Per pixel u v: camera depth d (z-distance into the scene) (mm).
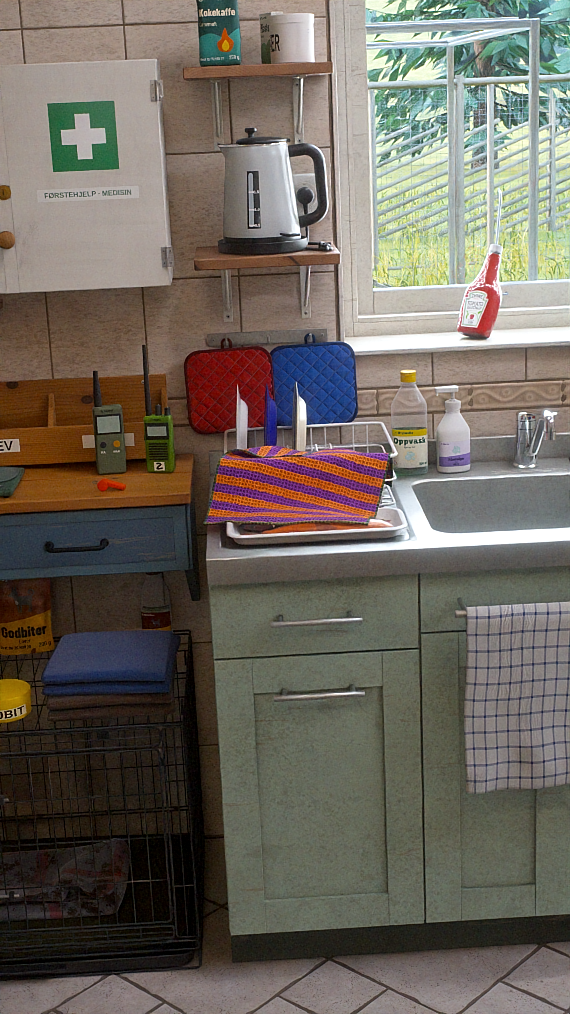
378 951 2906
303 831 2749
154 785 3309
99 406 2944
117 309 3039
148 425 2945
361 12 3103
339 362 3063
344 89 3097
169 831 2795
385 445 3133
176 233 3001
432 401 3128
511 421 3148
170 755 3333
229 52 2770
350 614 2601
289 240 2823
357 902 2789
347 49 3074
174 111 2932
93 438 3030
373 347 3097
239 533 2711
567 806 2752
